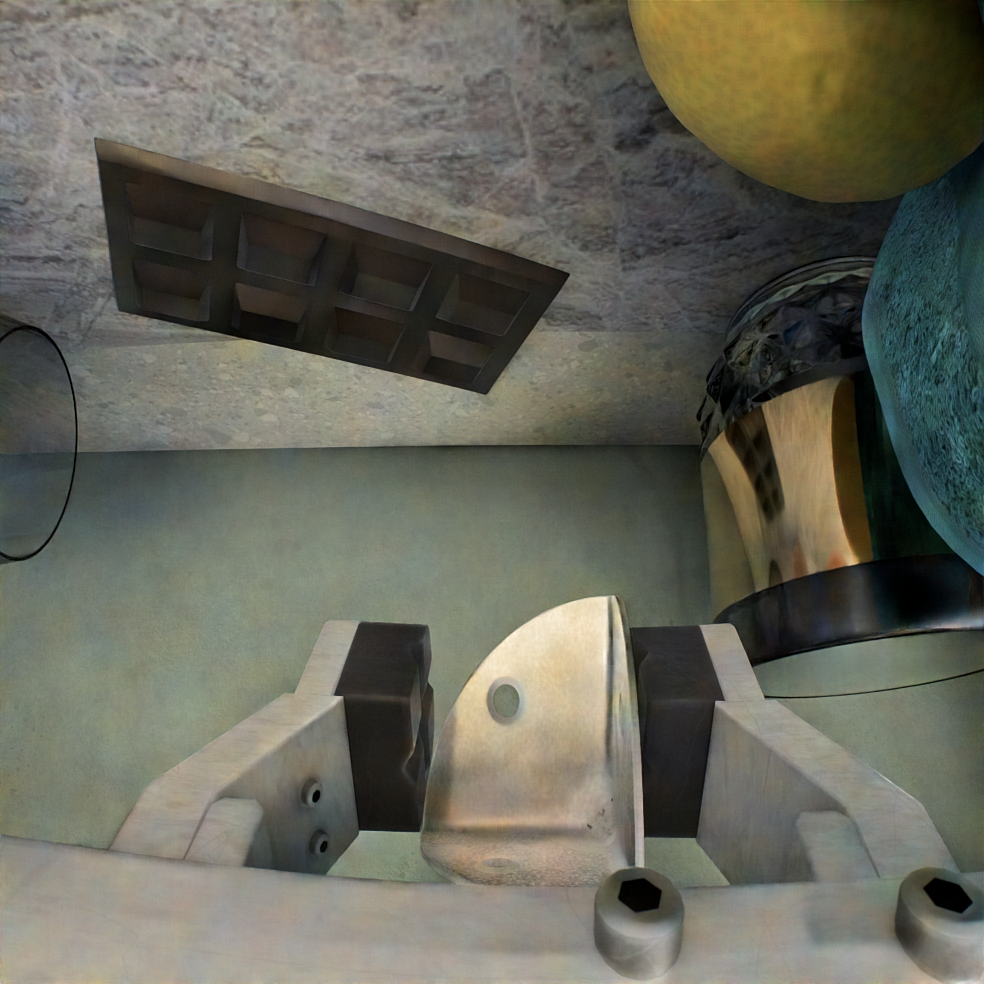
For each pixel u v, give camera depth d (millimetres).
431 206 178
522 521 293
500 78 145
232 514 299
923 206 122
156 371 246
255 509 299
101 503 304
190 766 69
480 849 92
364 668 86
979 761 253
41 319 216
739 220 178
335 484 301
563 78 144
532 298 203
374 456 305
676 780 82
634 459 299
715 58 82
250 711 273
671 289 204
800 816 61
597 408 267
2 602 291
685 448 300
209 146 159
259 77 143
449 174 168
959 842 245
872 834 59
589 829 98
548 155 163
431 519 295
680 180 168
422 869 253
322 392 259
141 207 166
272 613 285
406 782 85
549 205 177
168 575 292
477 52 139
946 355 95
